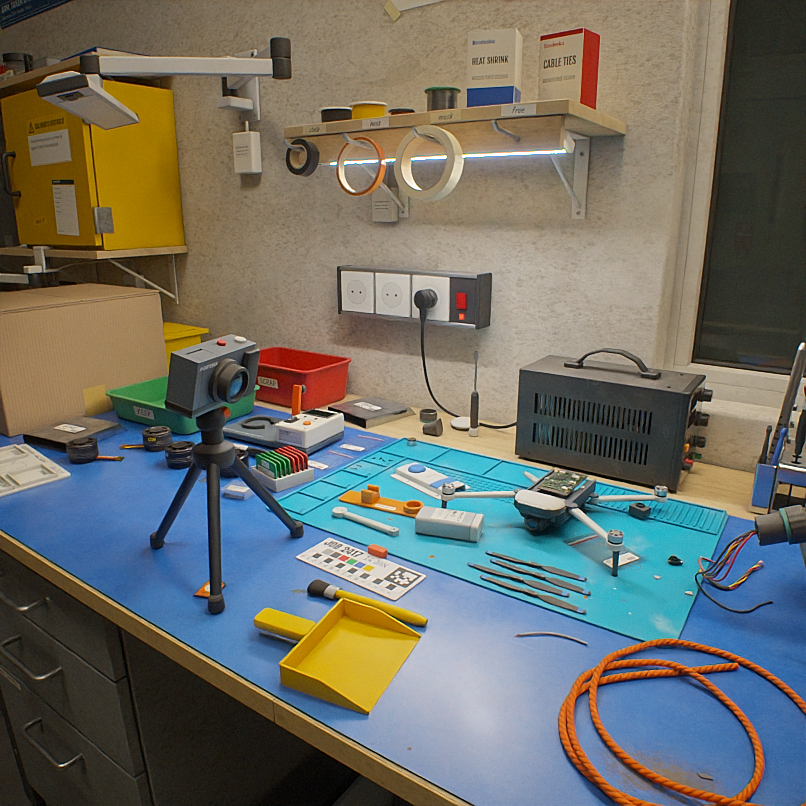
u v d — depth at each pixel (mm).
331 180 1342
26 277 1601
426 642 606
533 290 1147
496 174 1132
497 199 1143
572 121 856
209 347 661
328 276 1412
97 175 1430
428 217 1232
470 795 440
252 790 1045
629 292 1051
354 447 1109
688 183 1026
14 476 975
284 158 1401
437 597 678
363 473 996
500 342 1211
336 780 1263
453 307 1197
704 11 948
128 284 1803
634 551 762
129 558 751
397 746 484
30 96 1478
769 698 525
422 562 742
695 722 502
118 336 1307
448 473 996
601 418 965
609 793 429
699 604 660
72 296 1281
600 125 891
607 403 954
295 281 1472
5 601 841
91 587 694
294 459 965
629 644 600
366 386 1427
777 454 847
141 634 642
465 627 628
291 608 658
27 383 1171
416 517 802
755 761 462
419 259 1268
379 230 1305
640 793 439
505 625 631
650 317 1042
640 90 963
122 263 1847
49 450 1097
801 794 431
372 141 919
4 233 1771
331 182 1344
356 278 1306
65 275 2049
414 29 1150
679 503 889
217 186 1542
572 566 731
